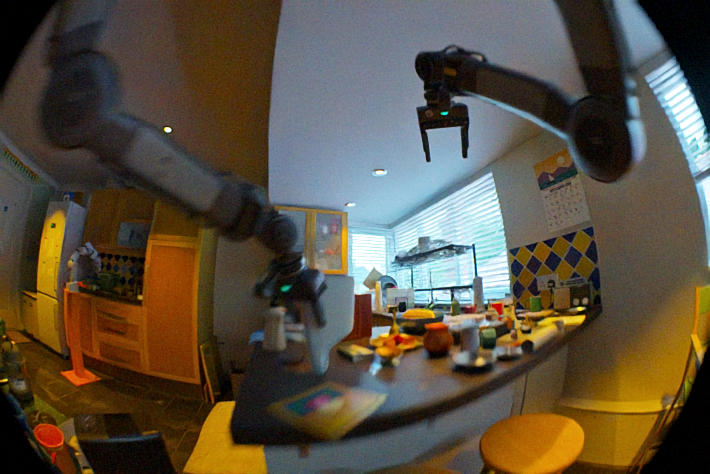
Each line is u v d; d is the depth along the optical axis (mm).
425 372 441
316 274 407
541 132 1063
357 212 2709
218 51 901
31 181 905
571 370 745
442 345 548
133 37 554
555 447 232
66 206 1265
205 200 257
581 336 750
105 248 1656
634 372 330
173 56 825
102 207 1690
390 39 685
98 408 682
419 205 2469
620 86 66
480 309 1419
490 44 607
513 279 1305
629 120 74
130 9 363
